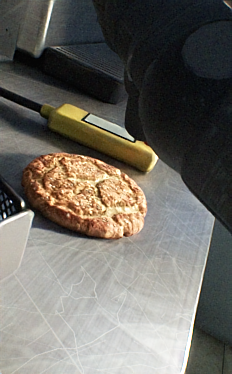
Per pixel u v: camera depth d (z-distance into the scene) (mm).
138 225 228
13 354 138
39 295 165
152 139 63
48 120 312
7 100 346
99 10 84
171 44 59
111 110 429
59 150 295
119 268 200
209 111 52
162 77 57
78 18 491
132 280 195
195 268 223
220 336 1333
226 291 1242
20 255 166
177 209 279
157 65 59
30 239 195
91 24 539
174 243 239
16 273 172
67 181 237
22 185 231
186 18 61
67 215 210
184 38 56
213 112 50
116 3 73
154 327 173
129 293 186
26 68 453
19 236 154
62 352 146
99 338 157
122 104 465
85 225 211
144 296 188
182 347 169
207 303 1294
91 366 145
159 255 222
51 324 155
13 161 256
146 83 62
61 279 178
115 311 173
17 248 159
